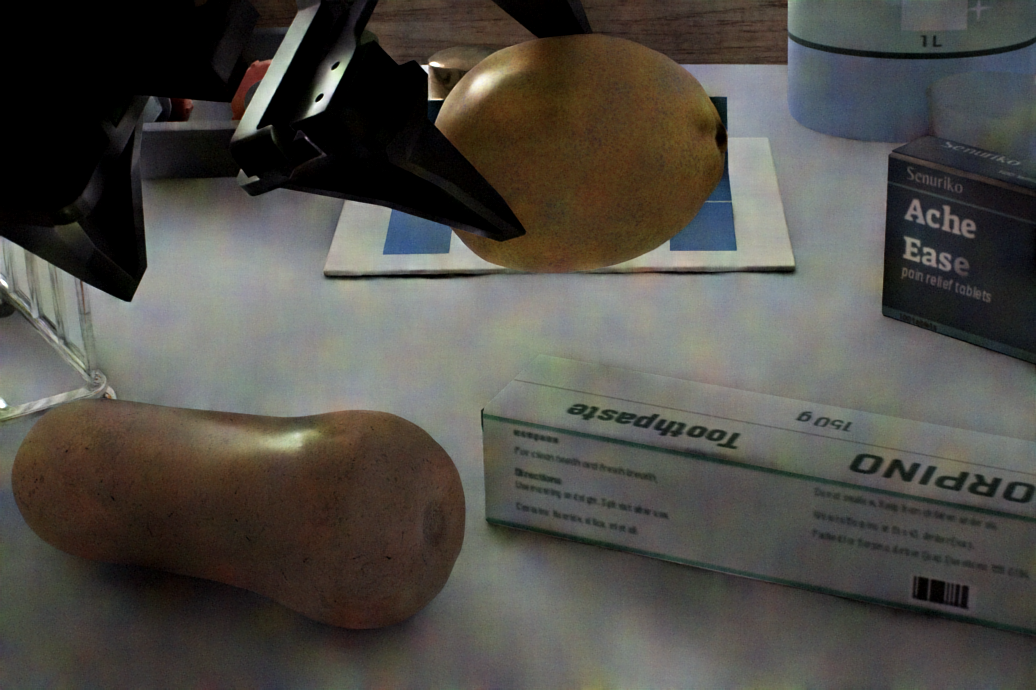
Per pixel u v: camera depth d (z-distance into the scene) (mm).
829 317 732
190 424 564
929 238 705
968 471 550
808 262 777
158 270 788
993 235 686
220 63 382
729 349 711
